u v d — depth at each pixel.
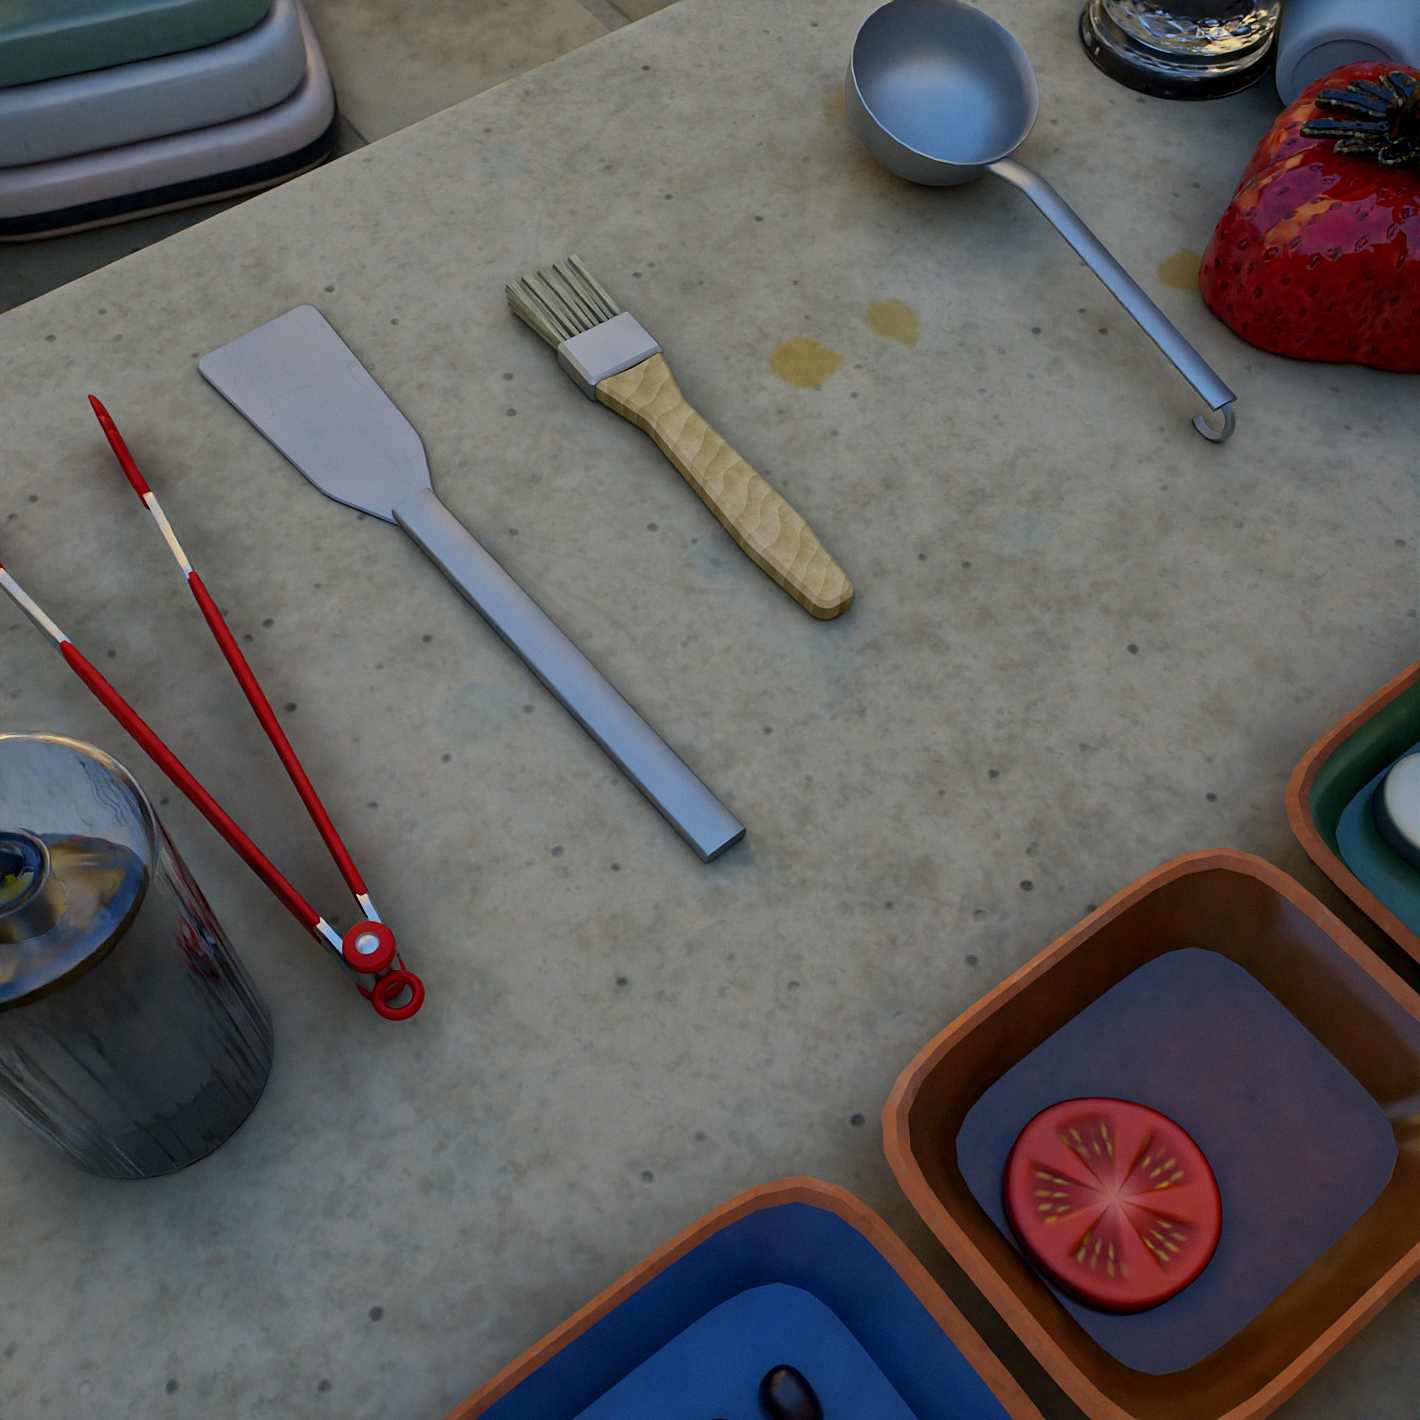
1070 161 0.710
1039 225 0.689
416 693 0.561
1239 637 0.578
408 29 2.147
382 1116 0.482
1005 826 0.536
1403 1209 0.454
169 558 0.591
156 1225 0.465
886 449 0.622
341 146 2.028
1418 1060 0.472
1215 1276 0.454
